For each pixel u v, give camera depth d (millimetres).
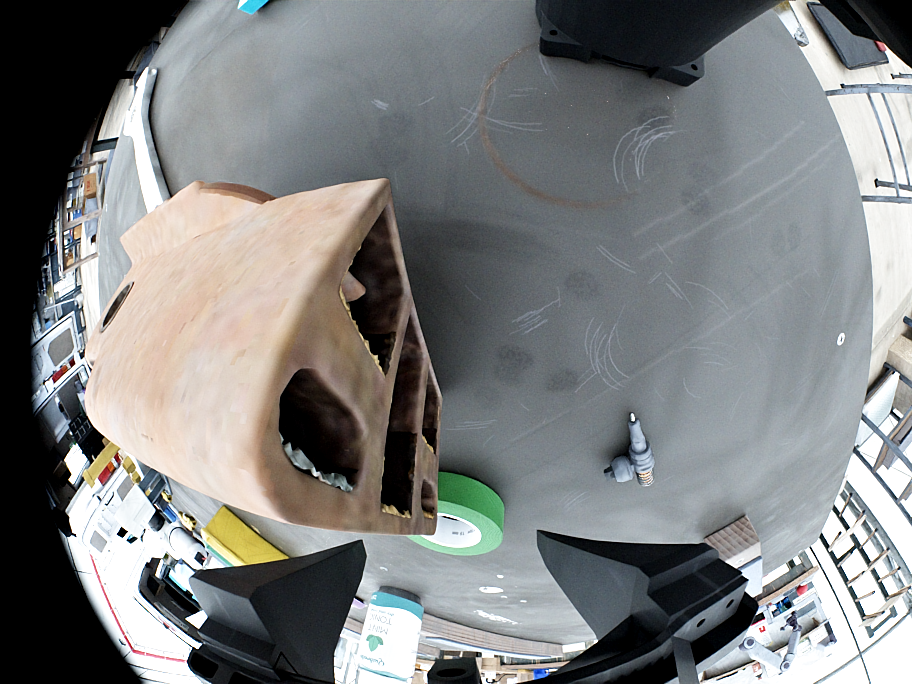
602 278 98
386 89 61
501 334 107
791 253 91
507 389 118
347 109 62
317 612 52
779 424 138
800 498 194
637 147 76
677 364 115
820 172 71
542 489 149
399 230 87
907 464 739
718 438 138
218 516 179
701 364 115
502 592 234
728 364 116
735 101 63
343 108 61
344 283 57
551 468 141
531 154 77
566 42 50
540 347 110
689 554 65
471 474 142
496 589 229
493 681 1636
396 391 81
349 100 60
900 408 1156
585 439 132
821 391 128
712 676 973
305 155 67
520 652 360
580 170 80
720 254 93
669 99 66
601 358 112
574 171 80
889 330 1121
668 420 129
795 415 136
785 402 130
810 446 154
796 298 100
